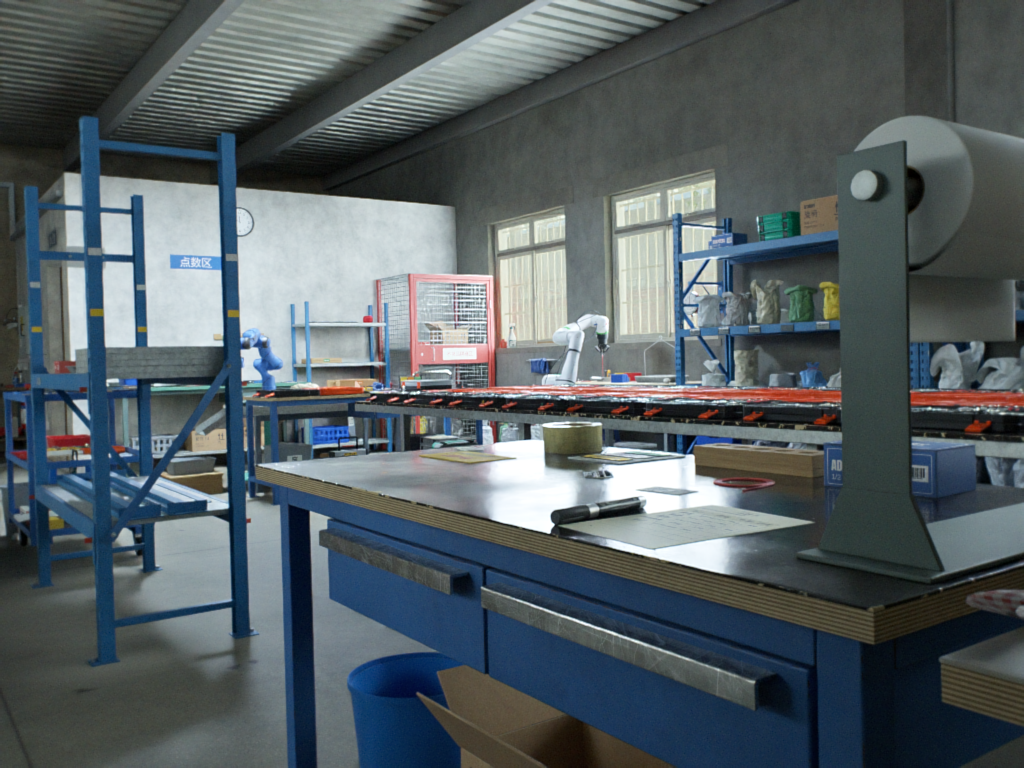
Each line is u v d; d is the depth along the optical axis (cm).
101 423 303.4
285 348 971.7
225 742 237.9
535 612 93.2
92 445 303.7
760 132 716.7
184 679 286.8
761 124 715.6
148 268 892.6
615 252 875.7
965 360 531.2
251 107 1006.4
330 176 1356.0
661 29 787.5
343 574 137.8
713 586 72.8
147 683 284.0
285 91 950.7
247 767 222.8
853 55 647.4
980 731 82.2
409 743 185.0
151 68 807.6
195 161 1263.1
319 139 1162.3
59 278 958.6
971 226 71.6
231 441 328.0
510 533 95.9
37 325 413.1
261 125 1082.8
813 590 65.9
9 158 1143.9
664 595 81.5
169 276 903.9
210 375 329.7
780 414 296.9
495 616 104.1
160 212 898.9
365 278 1024.5
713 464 139.8
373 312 1030.1
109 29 766.3
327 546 135.9
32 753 234.1
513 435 849.8
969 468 109.8
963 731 80.6
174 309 906.7
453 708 154.2
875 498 72.7
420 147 1134.4
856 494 74.0
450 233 1087.2
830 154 665.4
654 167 813.1
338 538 132.6
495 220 1021.1
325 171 1350.0
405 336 1049.9
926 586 66.3
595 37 819.8
